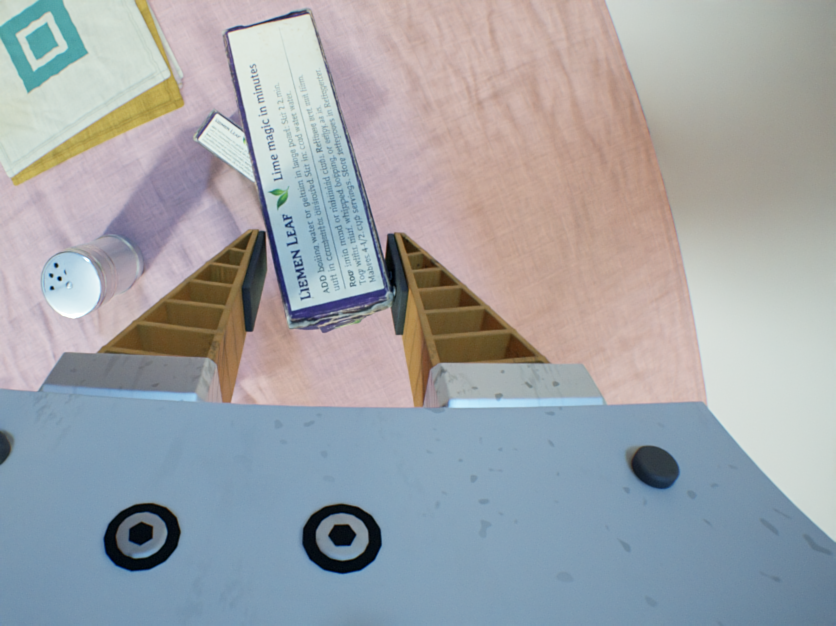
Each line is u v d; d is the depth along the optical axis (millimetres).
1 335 447
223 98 394
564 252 435
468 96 397
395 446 58
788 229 300
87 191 412
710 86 311
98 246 363
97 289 337
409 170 414
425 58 388
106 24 369
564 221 427
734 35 277
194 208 419
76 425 59
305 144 120
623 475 53
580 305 449
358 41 383
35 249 425
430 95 396
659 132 389
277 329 450
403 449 57
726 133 316
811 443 357
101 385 75
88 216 418
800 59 249
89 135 396
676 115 358
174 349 97
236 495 52
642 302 450
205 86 391
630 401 480
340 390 468
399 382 467
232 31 123
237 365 108
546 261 437
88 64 378
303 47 122
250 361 458
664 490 50
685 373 473
